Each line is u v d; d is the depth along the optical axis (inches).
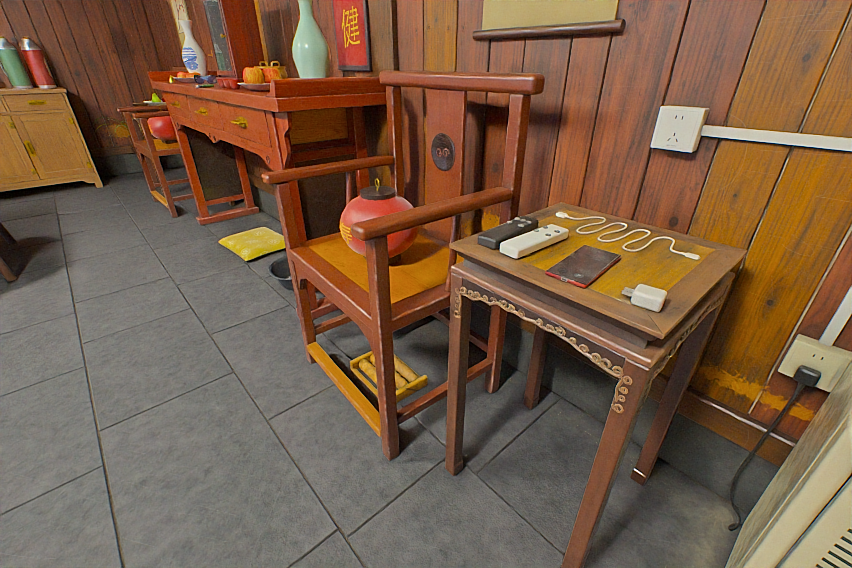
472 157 53.36
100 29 148.04
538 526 39.95
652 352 22.93
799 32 27.45
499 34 43.49
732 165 32.62
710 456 42.07
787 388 34.80
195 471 45.40
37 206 130.23
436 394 47.88
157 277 86.73
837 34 26.21
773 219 31.77
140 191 145.59
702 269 27.89
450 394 39.44
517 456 47.08
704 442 42.07
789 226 31.18
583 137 41.17
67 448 48.14
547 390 56.60
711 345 38.37
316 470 45.50
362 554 37.68
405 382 55.54
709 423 40.07
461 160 46.87
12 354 63.72
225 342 66.43
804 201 30.05
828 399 29.81
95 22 146.53
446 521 40.40
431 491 43.23
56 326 70.52
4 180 132.73
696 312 26.66
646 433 47.03
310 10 55.25
